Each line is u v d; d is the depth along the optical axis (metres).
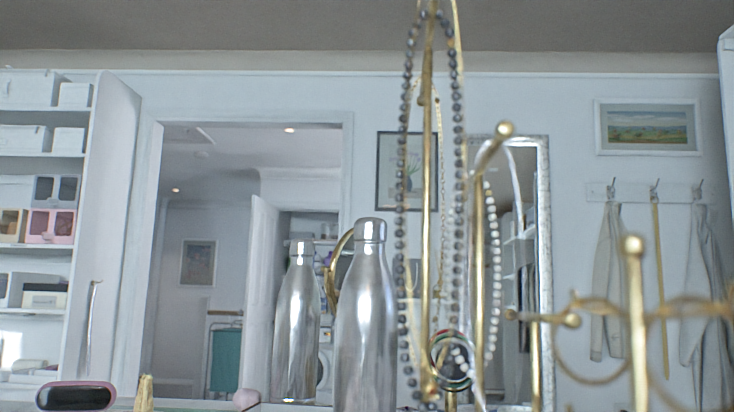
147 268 2.866
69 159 2.502
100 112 2.529
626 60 2.782
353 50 2.815
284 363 0.919
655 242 2.649
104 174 2.575
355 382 0.654
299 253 0.971
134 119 2.854
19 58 2.982
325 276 0.903
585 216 2.690
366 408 0.648
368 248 0.699
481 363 0.448
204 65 2.932
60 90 2.522
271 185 5.395
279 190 5.381
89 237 2.461
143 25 2.625
